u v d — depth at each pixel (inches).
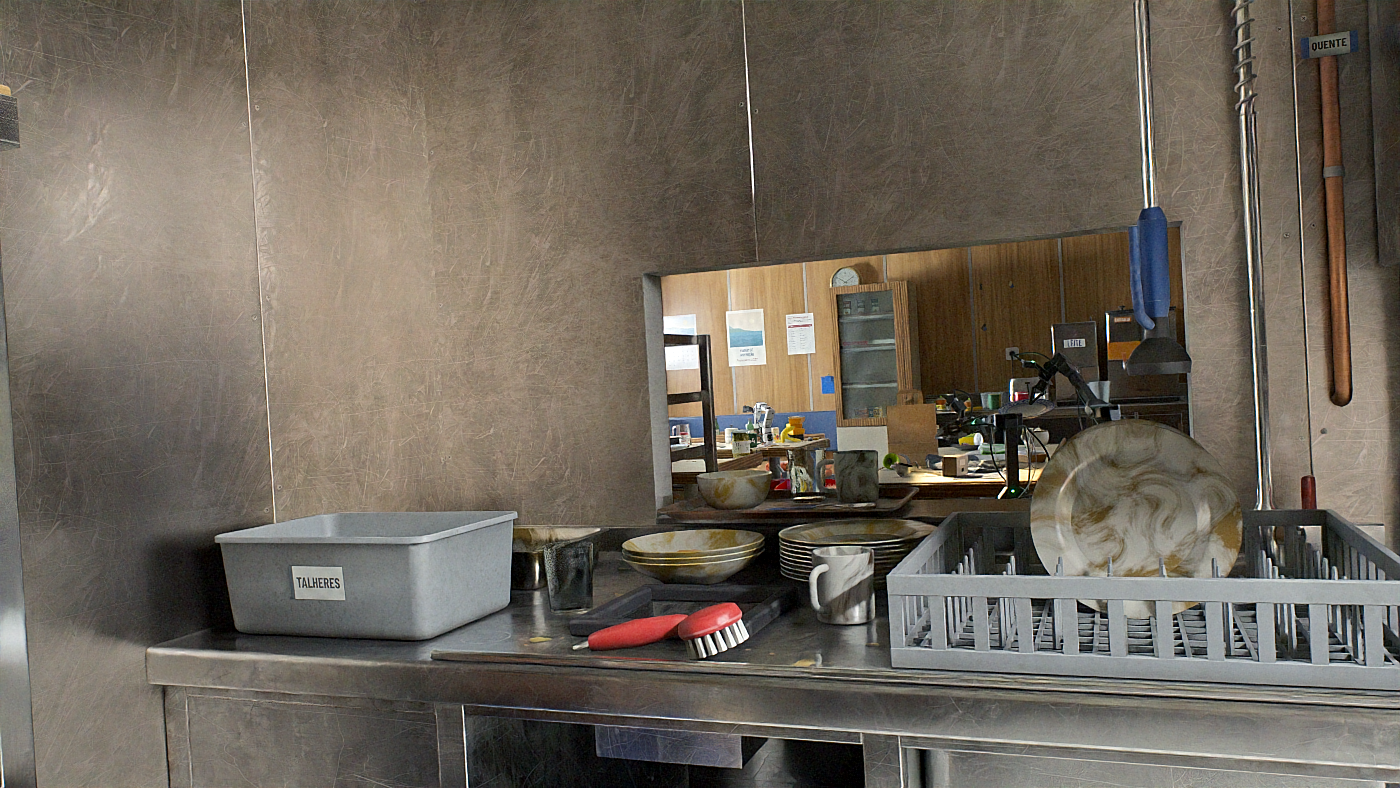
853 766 71.54
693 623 47.12
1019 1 66.37
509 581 61.49
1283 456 61.96
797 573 61.35
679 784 74.39
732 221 73.71
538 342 79.65
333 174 72.30
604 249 77.31
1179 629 47.01
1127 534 51.34
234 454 63.13
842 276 305.21
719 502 72.69
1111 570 47.86
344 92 73.79
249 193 65.20
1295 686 39.47
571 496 79.06
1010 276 290.17
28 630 50.80
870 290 290.31
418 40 82.14
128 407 56.49
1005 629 47.57
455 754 50.95
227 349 63.02
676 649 50.07
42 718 51.28
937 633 44.16
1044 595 42.52
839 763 71.89
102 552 54.72
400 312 78.51
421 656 51.44
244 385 64.11
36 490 51.45
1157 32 63.57
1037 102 66.21
